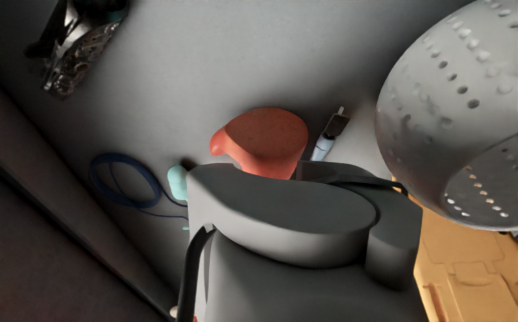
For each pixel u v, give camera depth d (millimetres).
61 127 262
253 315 59
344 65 184
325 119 219
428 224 205
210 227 98
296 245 71
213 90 211
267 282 67
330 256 70
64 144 281
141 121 244
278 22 168
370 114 211
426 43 128
